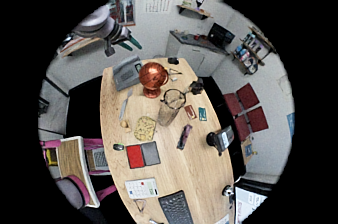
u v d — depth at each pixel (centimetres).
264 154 86.1
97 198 20.4
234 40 89.8
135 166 31.6
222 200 31.0
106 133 34.7
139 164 32.2
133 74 40.9
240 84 123.5
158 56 138.3
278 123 60.3
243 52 82.6
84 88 131.9
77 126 107.2
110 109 38.6
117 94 41.8
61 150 20.9
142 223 21.4
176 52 110.3
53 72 54.3
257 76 82.7
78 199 11.8
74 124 106.4
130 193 26.6
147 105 42.8
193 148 39.8
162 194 30.1
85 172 22.4
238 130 112.0
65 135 92.7
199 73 173.4
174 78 50.1
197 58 124.8
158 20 76.8
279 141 57.1
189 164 36.9
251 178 95.9
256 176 89.1
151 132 38.2
